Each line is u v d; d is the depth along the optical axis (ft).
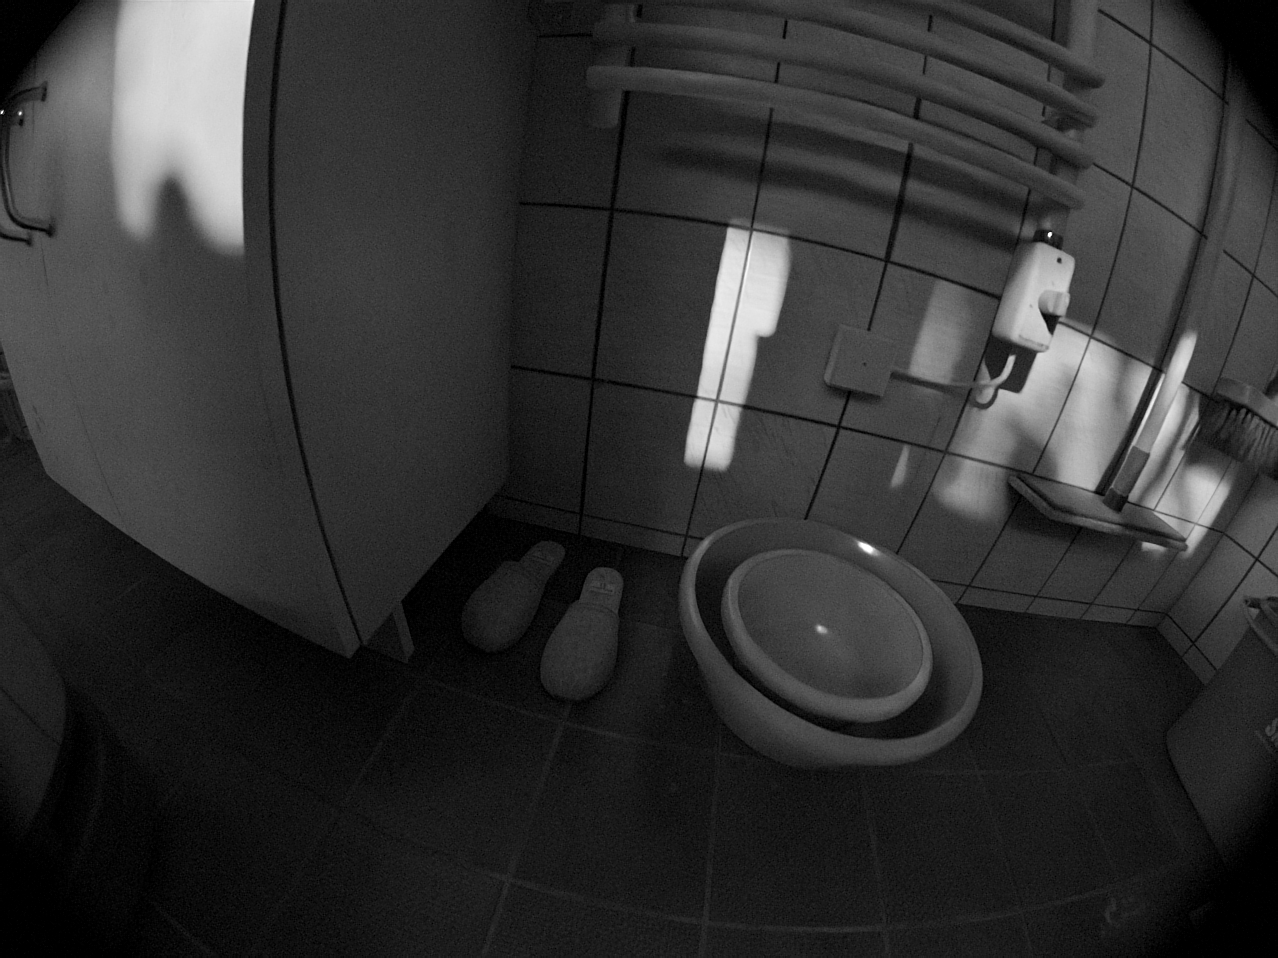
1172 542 1.157
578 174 1.389
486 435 1.678
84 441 0.946
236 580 0.990
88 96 0.389
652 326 1.606
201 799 0.709
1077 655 1.578
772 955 0.667
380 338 0.944
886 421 1.595
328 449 0.849
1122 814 0.812
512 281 1.585
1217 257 0.757
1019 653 1.610
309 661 1.221
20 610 0.849
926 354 1.446
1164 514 1.442
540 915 0.729
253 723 0.964
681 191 1.364
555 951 0.657
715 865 0.882
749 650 1.175
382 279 0.892
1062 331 1.264
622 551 2.064
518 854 0.860
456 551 1.884
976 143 0.863
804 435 1.691
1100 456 1.426
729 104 1.193
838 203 1.281
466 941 0.641
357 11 0.507
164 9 0.315
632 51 1.153
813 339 1.515
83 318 0.680
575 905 0.763
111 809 0.417
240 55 0.373
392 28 0.605
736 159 1.279
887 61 1.005
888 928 0.696
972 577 1.833
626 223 1.447
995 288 1.274
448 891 0.736
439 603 1.592
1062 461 1.486
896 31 0.766
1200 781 0.736
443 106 0.872
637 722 1.271
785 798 1.062
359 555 1.016
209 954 0.403
